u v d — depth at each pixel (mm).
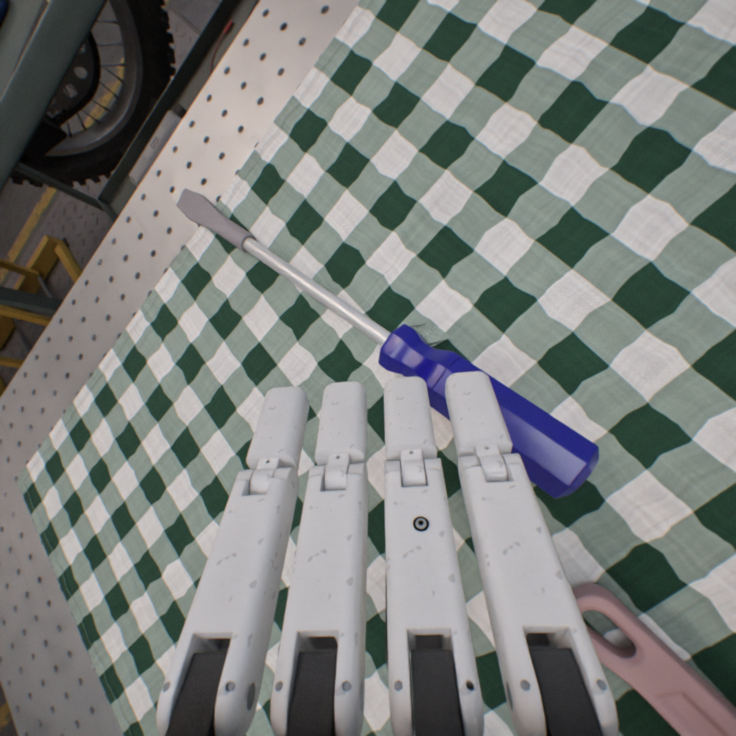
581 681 60
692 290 178
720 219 174
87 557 333
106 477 330
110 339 341
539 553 75
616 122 191
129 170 760
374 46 253
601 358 191
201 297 299
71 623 338
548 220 204
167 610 293
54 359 373
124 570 314
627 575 179
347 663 64
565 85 202
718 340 173
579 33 202
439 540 79
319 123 266
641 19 193
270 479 97
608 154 193
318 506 89
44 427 372
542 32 209
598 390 190
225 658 69
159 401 311
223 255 293
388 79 247
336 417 112
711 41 181
